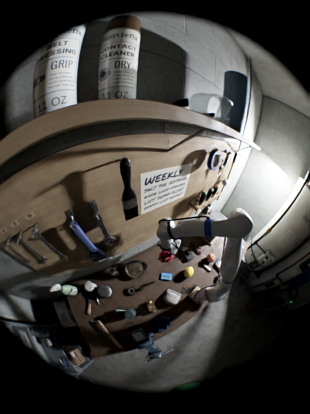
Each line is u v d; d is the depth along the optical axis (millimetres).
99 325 359
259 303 679
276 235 658
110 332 332
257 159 1024
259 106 522
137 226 545
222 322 691
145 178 383
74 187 254
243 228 259
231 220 286
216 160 506
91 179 273
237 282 1166
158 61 128
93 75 106
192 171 515
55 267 374
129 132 266
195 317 868
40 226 234
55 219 263
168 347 512
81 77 95
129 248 657
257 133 843
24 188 151
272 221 802
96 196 315
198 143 411
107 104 55
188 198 670
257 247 939
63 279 511
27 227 198
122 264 764
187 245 915
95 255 407
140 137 275
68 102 66
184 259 815
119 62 58
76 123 52
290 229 465
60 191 233
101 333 309
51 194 218
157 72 160
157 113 79
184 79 199
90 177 268
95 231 402
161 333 361
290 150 471
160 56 114
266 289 699
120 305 516
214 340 465
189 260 784
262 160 954
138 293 601
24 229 190
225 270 322
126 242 588
